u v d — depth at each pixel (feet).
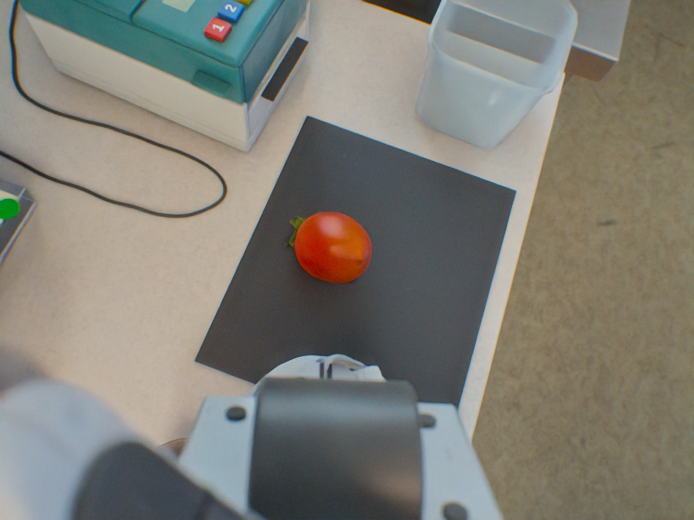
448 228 1.670
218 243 1.590
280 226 1.616
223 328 1.496
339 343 1.515
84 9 1.371
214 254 1.577
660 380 4.717
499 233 1.682
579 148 5.461
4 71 1.712
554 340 4.743
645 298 4.970
